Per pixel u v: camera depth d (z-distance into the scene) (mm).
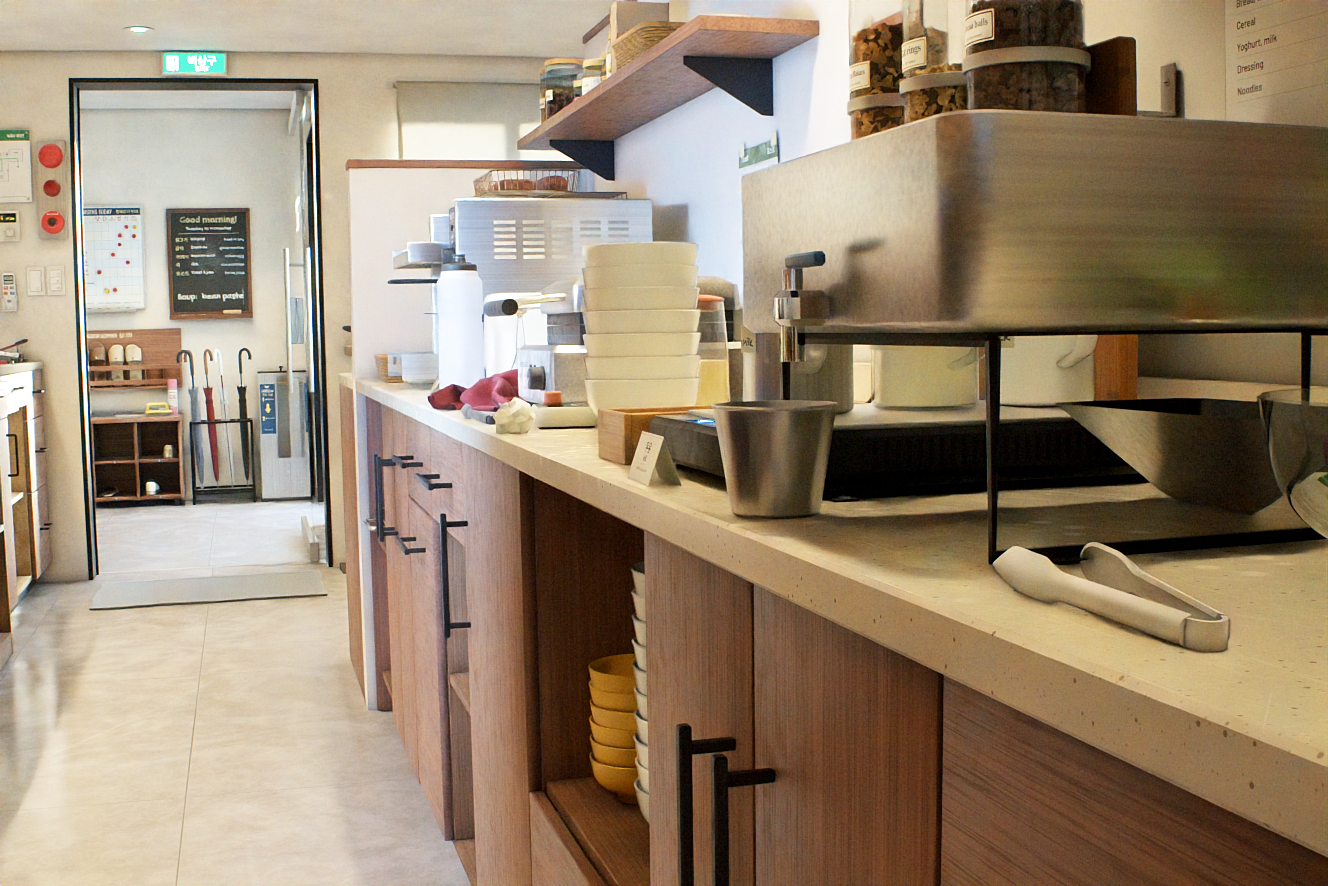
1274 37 1316
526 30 5760
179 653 4591
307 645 4698
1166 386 1493
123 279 8735
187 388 8909
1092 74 1449
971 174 683
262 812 3041
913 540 809
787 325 824
